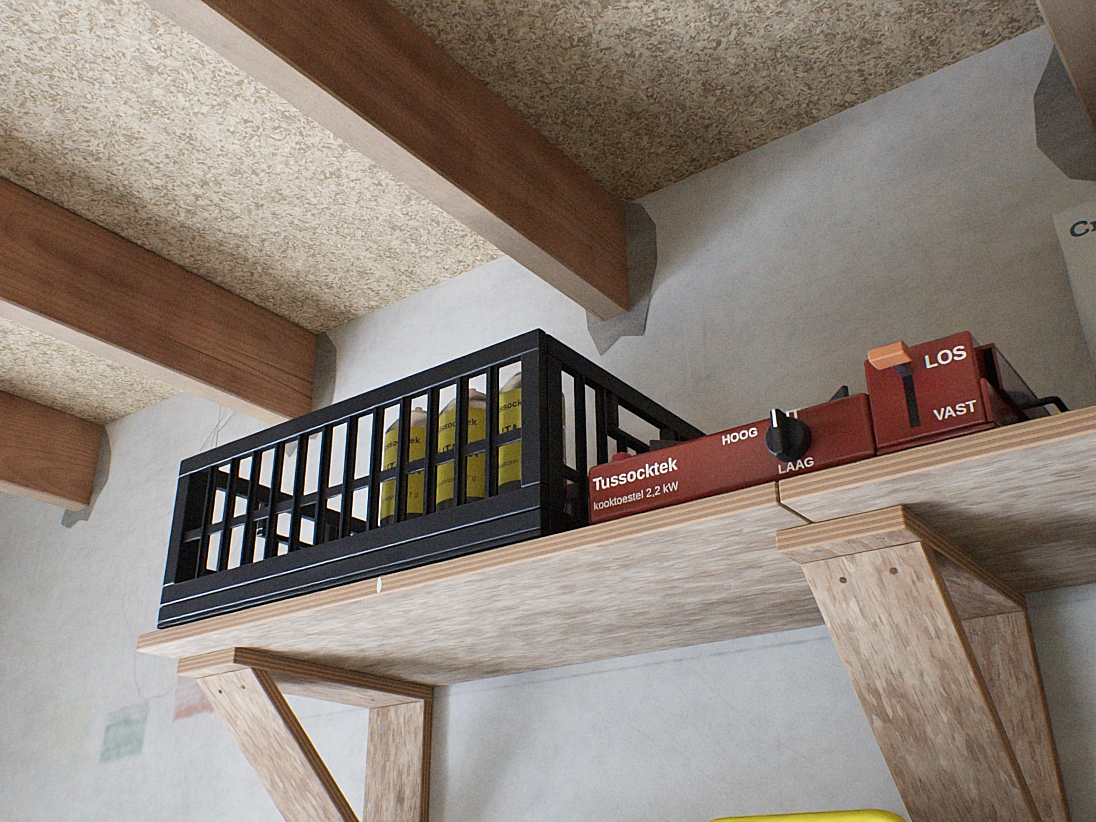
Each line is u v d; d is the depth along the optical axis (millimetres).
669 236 1428
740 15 1183
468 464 1043
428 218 1522
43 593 2076
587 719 1255
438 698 1400
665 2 1164
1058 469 722
